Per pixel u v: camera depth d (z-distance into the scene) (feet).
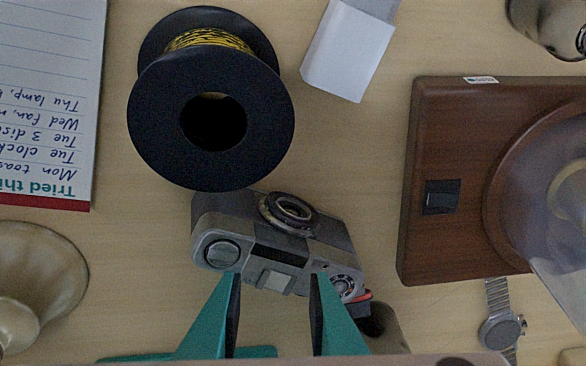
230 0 1.181
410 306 1.719
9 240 1.240
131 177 1.292
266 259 1.232
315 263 1.278
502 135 1.411
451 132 1.365
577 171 1.502
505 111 1.381
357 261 1.363
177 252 1.412
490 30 1.379
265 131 1.075
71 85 1.135
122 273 1.396
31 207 1.259
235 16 1.191
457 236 1.518
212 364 0.292
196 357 0.451
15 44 1.075
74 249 1.322
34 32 1.075
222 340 0.501
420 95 1.312
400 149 1.459
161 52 1.179
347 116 1.375
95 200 1.293
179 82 0.989
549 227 1.598
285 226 1.283
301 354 1.682
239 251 1.227
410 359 0.315
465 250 1.549
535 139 1.445
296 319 1.616
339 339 0.500
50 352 1.439
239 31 1.205
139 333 1.489
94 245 1.342
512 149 1.407
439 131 1.354
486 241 1.555
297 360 0.303
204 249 1.186
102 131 1.228
